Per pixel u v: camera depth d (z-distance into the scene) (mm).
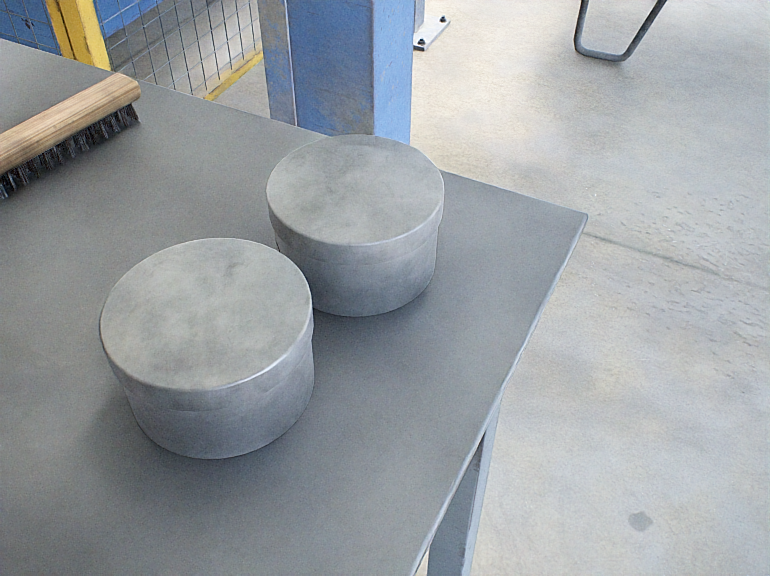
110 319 385
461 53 2246
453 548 799
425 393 431
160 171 570
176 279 405
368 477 394
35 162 558
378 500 385
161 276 406
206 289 400
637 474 1283
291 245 444
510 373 442
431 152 1908
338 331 462
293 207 446
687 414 1367
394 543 369
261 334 378
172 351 371
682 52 2255
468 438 410
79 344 454
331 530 374
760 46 2281
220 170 572
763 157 1899
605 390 1403
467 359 448
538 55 2240
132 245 514
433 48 2266
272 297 396
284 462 400
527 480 1275
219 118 619
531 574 1164
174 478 393
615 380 1419
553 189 1808
